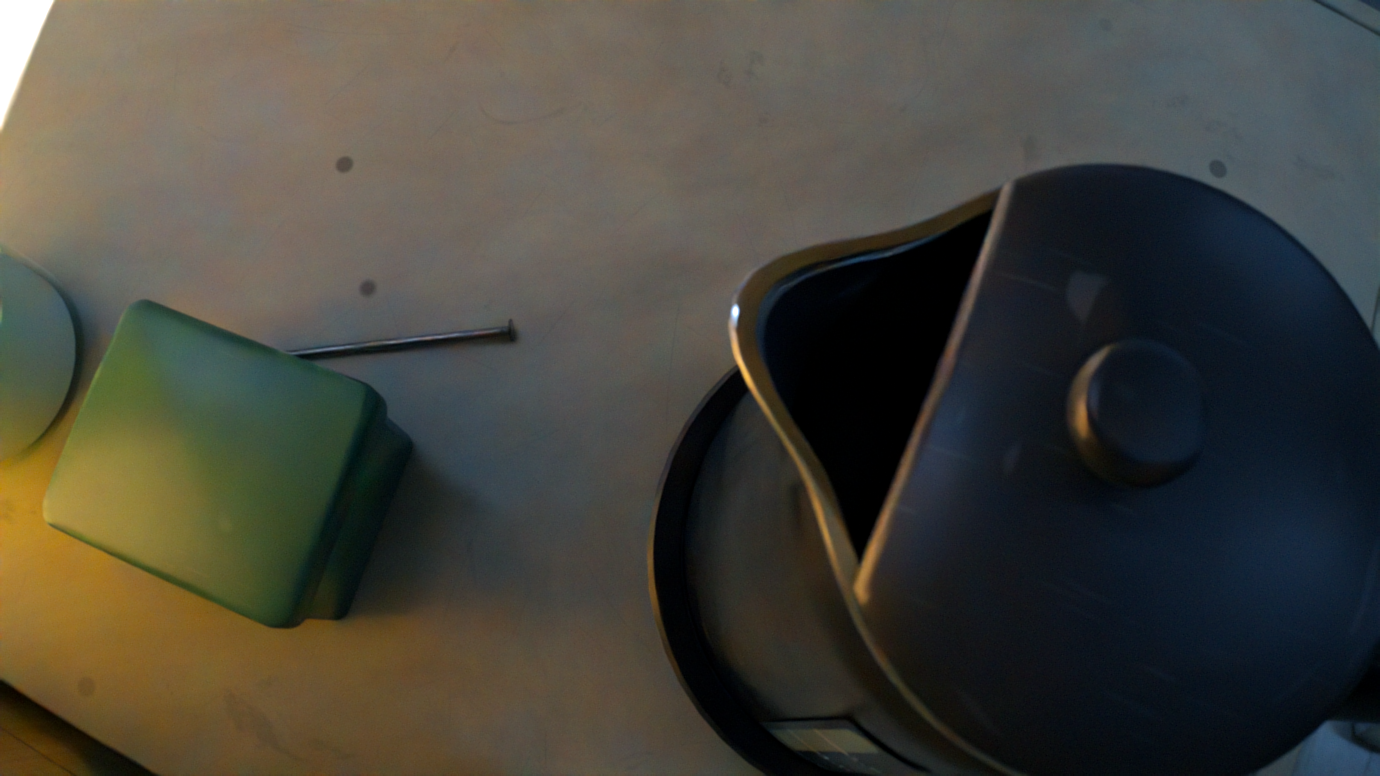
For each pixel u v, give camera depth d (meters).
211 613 0.379
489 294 0.413
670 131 0.432
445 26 0.442
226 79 0.433
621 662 0.381
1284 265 0.190
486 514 0.392
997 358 0.183
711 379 0.408
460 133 0.429
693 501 0.342
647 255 0.419
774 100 0.437
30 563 0.381
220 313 0.408
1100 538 0.173
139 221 0.416
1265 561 0.173
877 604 0.175
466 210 0.421
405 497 0.393
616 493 0.396
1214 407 0.179
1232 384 0.180
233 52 0.436
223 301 0.409
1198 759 0.168
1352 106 0.450
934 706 0.172
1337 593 0.173
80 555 0.382
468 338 0.404
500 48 0.439
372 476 0.357
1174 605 0.170
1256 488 0.175
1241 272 0.187
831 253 0.195
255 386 0.326
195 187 0.421
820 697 0.233
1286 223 0.433
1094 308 0.183
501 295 0.413
